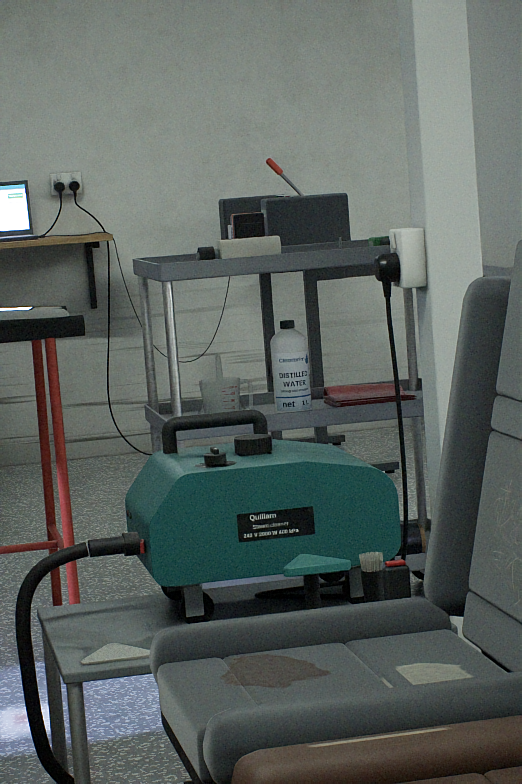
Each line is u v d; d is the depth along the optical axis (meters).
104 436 7.762
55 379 4.383
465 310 2.433
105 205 7.683
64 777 2.832
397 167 7.903
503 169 4.680
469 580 2.421
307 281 6.688
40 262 7.655
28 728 3.933
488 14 4.678
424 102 2.713
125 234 7.710
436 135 2.721
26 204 7.576
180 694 2.212
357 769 1.842
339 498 2.719
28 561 5.699
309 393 4.623
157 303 7.763
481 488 2.425
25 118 7.588
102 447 7.765
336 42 7.802
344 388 4.846
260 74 7.754
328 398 4.803
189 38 7.684
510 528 2.296
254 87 7.754
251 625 2.405
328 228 6.628
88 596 5.152
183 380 7.815
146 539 2.706
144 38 7.648
